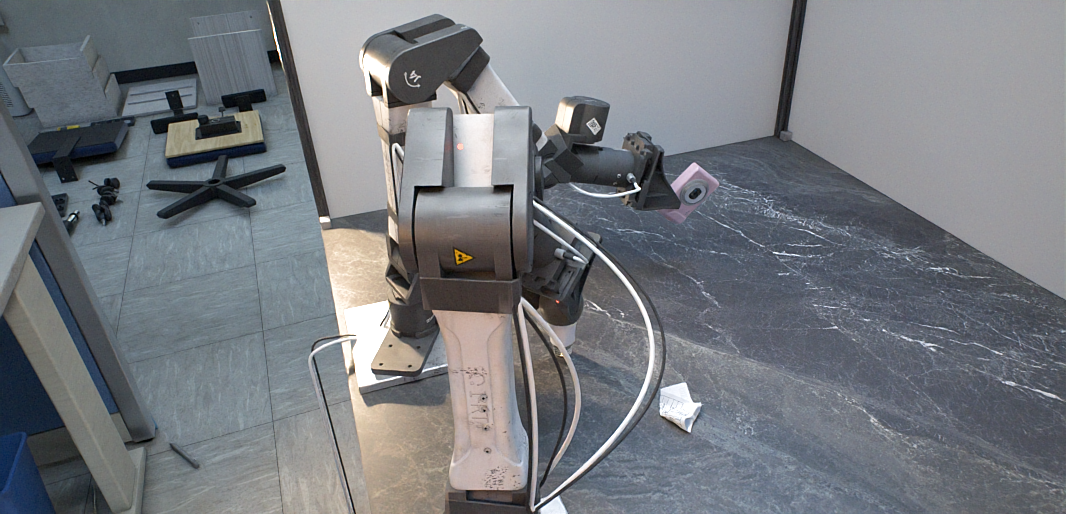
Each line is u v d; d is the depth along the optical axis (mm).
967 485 797
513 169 508
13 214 1513
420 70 833
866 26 1321
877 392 924
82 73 4007
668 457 849
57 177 3495
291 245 2846
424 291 518
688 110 1520
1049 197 1058
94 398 1659
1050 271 1080
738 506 787
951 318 1044
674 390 925
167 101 4309
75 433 1578
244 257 2784
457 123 555
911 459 831
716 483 814
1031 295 1081
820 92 1476
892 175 1336
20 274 1427
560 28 1343
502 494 623
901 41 1252
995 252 1161
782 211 1331
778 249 1222
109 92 4129
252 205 3062
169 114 4174
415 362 977
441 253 503
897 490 795
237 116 3896
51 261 1652
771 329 1041
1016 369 949
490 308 515
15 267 1346
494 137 519
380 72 834
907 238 1232
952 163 1204
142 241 2927
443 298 518
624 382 960
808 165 1486
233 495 1810
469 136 555
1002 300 1074
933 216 1265
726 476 822
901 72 1266
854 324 1043
